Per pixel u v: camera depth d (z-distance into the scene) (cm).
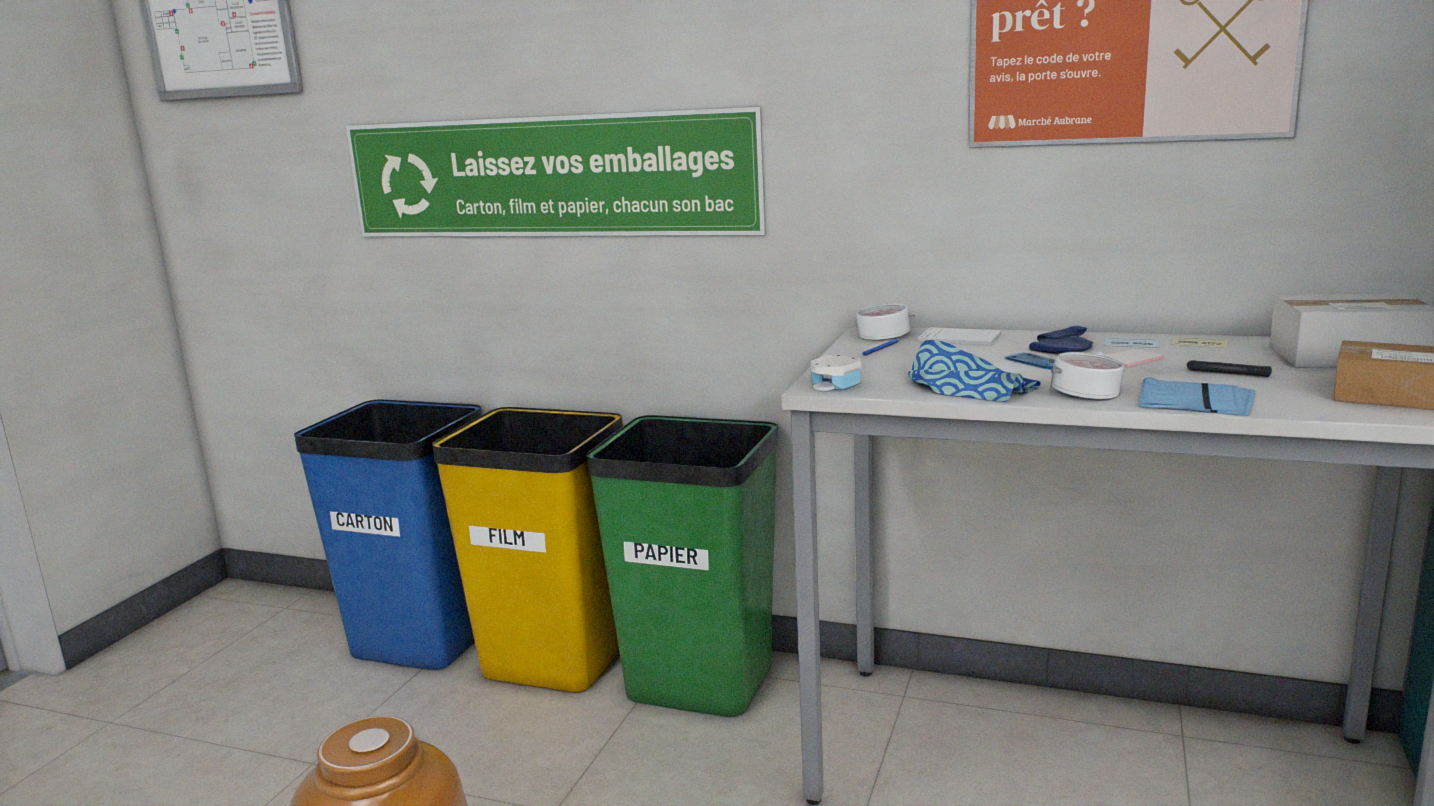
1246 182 205.1
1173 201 210.4
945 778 218.7
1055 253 220.8
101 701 264.5
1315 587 222.6
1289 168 202.0
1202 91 202.6
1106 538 234.6
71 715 259.0
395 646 271.7
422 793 162.9
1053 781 216.0
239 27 270.3
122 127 288.1
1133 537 232.5
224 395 310.2
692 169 241.4
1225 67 200.2
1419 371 161.2
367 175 271.0
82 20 275.4
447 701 256.4
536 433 271.7
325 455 257.7
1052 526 237.9
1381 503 207.2
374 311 283.4
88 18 276.9
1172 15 200.6
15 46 259.0
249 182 285.0
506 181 258.2
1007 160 218.7
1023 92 213.3
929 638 255.7
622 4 236.4
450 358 279.6
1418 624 214.2
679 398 260.2
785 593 266.1
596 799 217.9
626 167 246.6
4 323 259.9
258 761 236.7
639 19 236.1
